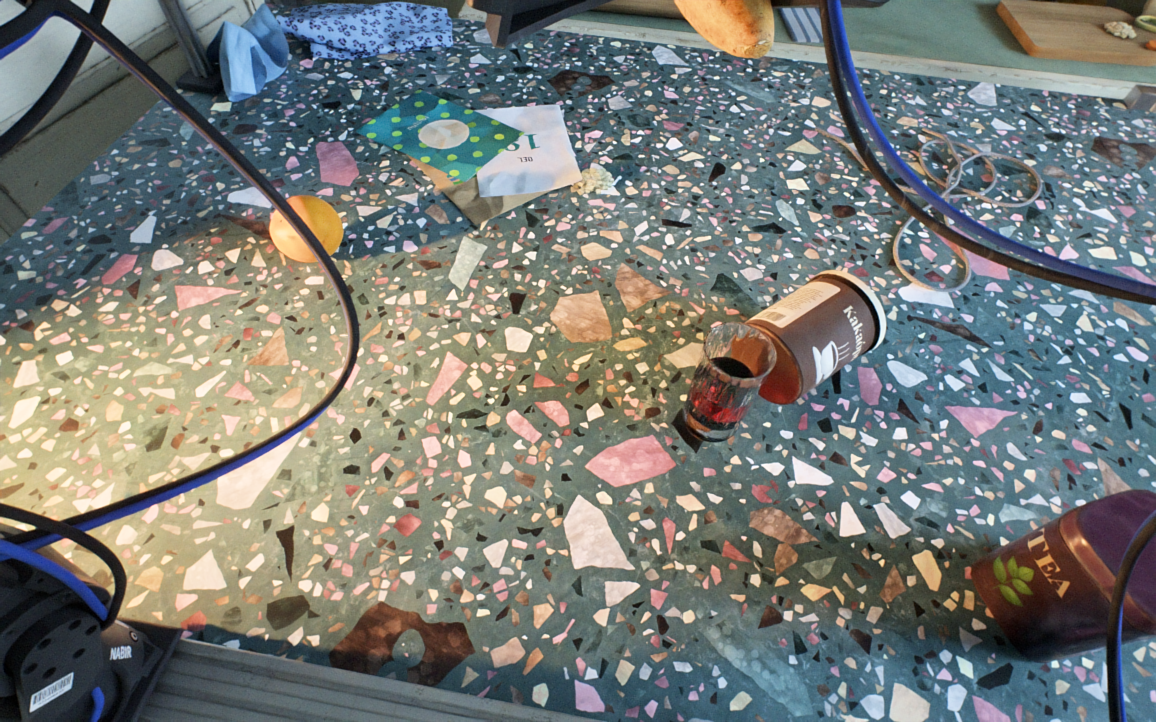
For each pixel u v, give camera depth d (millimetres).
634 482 511
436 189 733
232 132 785
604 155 788
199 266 640
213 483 495
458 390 560
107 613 323
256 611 438
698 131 830
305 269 644
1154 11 1126
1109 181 799
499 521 486
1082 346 623
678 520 493
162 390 547
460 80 885
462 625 438
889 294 657
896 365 598
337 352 580
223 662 403
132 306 604
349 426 532
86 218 677
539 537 479
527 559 469
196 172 734
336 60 904
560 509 494
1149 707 424
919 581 471
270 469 505
